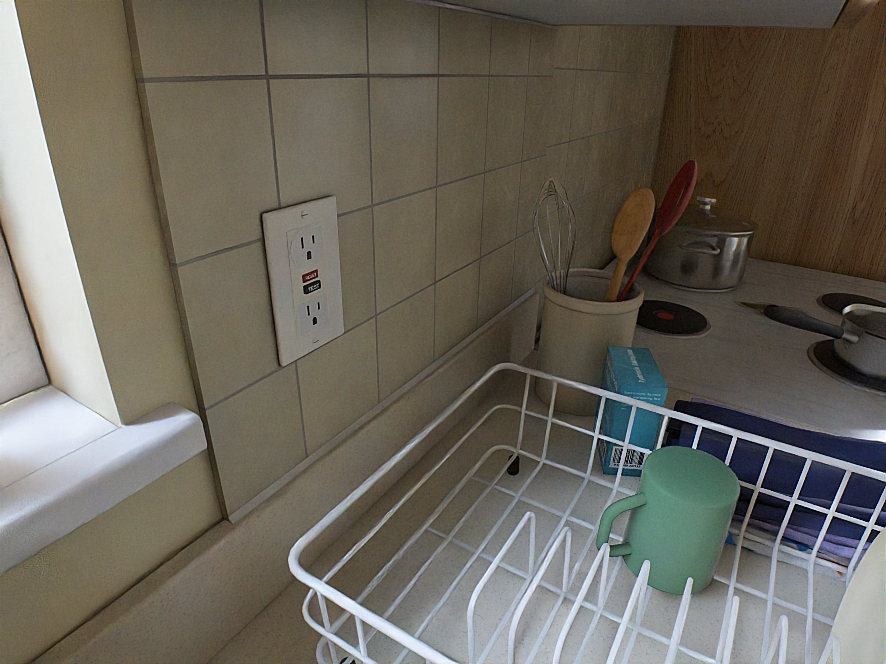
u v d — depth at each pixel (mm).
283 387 416
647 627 435
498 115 603
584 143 873
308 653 412
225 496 391
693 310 1004
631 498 433
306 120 370
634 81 1039
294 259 385
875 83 1090
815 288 1148
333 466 479
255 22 316
